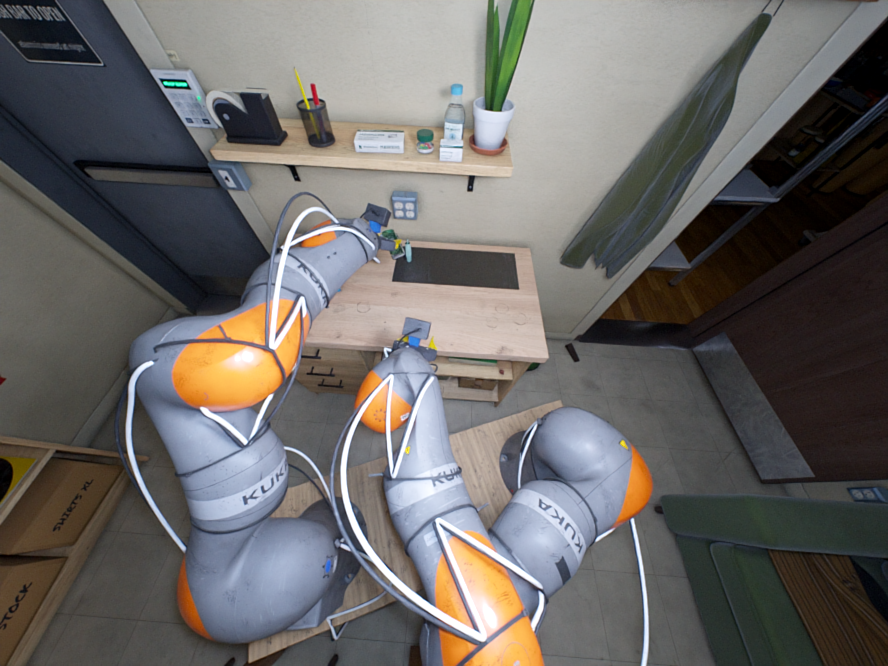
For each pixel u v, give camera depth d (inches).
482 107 31.72
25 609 44.27
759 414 62.24
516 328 42.30
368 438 65.07
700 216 114.43
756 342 63.38
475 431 38.95
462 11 27.85
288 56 31.66
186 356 12.85
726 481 61.98
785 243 106.48
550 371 75.38
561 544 16.65
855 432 48.14
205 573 16.21
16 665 44.12
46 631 47.23
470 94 33.51
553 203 44.88
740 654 40.65
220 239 65.38
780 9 26.42
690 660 47.18
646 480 21.44
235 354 13.19
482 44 29.77
